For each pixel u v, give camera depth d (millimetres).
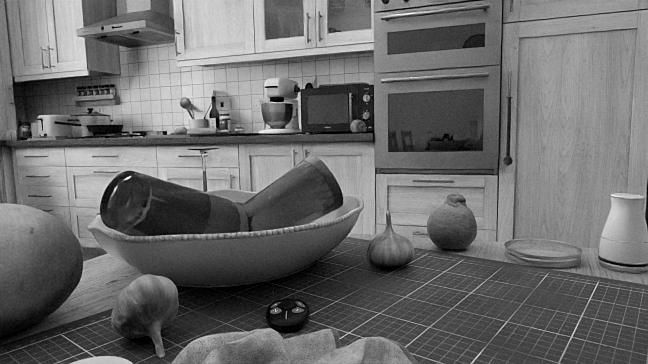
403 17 2089
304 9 2596
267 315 390
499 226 2123
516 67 2016
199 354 265
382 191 2305
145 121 3503
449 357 328
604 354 327
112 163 2930
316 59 2944
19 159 3239
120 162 2905
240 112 3193
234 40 2791
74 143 2975
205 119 3184
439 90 2121
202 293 472
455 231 602
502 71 2038
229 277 449
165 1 3263
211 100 3166
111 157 2927
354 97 2476
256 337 251
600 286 466
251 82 3134
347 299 446
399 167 2233
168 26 3035
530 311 407
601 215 1973
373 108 2446
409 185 2252
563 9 1924
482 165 2093
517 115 2045
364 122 2341
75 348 355
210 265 425
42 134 3345
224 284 469
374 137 2261
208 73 3249
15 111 3530
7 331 365
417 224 2261
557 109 1985
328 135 2332
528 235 2089
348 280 503
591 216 1987
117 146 2898
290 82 2761
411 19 2128
